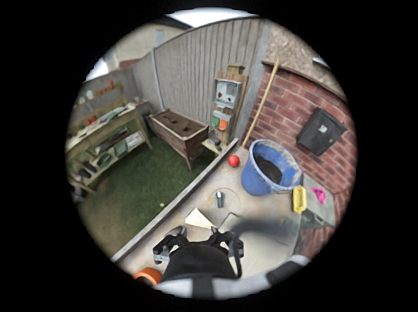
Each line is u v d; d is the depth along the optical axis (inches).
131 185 40.16
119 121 32.41
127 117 35.24
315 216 14.78
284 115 24.05
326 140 14.79
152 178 45.15
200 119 55.42
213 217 11.78
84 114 47.43
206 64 29.46
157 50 35.10
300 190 12.69
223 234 5.22
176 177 47.60
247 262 7.02
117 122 31.70
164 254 2.80
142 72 63.17
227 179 16.34
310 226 18.64
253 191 12.83
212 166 15.75
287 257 6.47
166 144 64.11
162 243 3.50
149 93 80.39
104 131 27.43
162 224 10.15
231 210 12.61
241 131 40.74
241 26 12.50
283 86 18.85
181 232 5.40
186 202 12.99
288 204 12.82
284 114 23.86
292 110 21.16
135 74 75.33
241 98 22.71
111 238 19.07
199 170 51.76
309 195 19.28
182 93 50.45
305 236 21.13
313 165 23.83
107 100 66.62
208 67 29.98
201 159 57.96
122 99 38.42
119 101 37.43
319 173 22.91
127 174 43.88
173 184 44.99
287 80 17.01
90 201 25.47
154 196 38.44
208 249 2.45
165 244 3.52
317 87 12.01
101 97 57.75
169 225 10.25
